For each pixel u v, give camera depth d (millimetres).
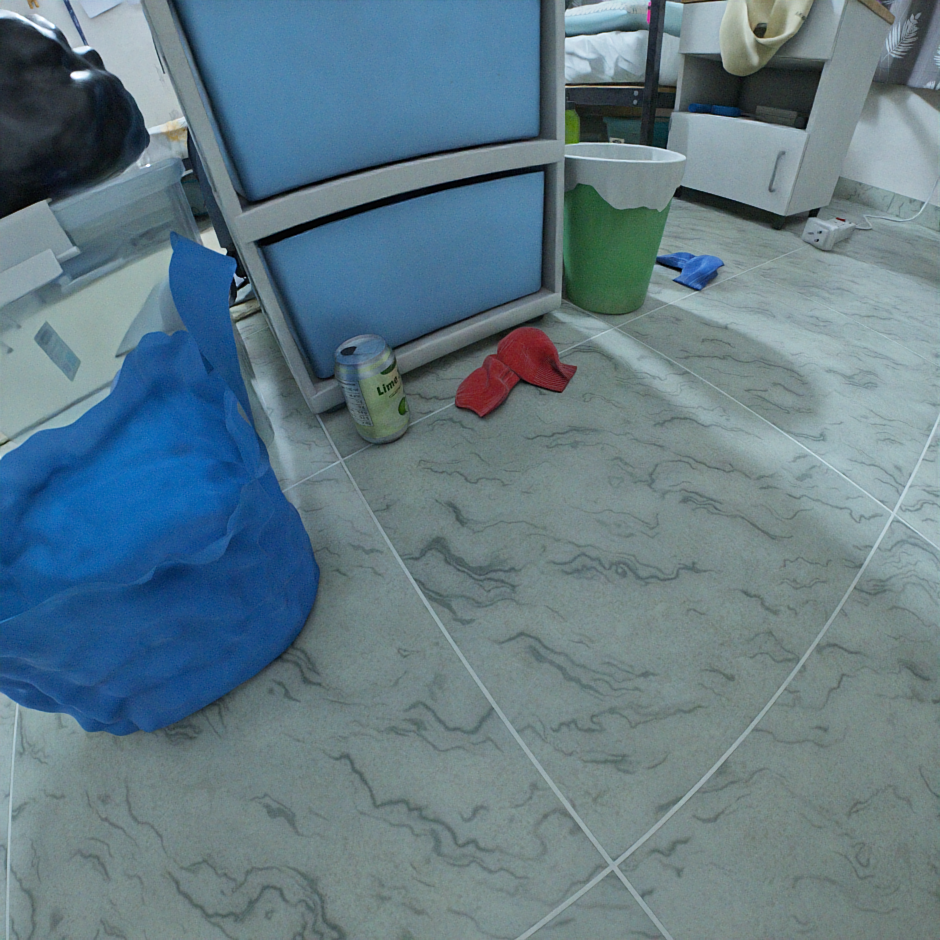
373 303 444
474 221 444
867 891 154
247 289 838
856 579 296
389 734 264
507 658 297
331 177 355
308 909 185
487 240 471
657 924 168
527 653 299
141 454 319
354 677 294
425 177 367
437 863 205
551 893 188
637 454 421
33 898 170
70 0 1145
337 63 266
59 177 198
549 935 172
